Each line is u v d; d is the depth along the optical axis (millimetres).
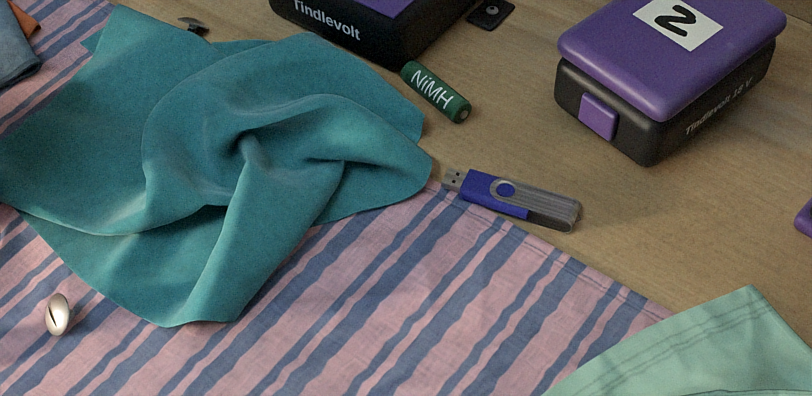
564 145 548
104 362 466
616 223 513
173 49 590
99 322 480
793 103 565
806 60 588
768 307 475
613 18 516
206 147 530
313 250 505
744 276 489
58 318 468
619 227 511
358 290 489
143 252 500
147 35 596
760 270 491
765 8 520
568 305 480
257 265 477
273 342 471
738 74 519
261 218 487
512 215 516
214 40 611
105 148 541
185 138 540
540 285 488
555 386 450
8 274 500
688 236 506
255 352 468
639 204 520
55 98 579
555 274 492
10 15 611
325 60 564
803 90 572
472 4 615
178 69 586
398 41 561
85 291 492
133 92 576
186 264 499
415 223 514
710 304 477
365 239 508
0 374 462
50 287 494
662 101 479
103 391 456
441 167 540
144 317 479
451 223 513
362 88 558
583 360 461
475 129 557
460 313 479
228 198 504
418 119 547
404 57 574
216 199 502
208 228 511
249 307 484
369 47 577
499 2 620
